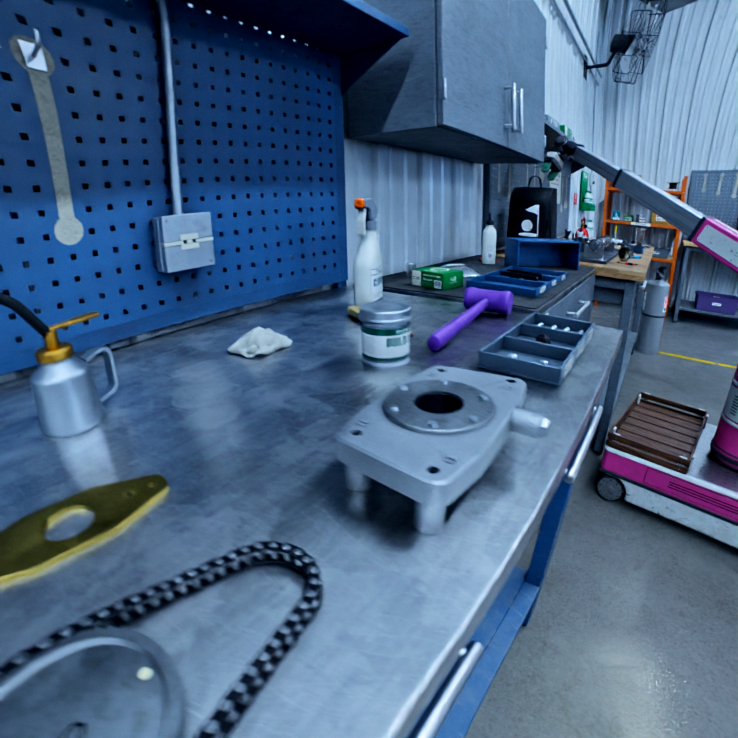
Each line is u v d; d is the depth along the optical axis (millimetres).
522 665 924
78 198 572
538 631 1015
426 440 312
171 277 743
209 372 586
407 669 187
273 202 896
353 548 274
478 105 1017
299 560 245
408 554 268
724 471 1245
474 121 1015
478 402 360
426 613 221
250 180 834
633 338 2872
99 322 647
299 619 202
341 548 274
